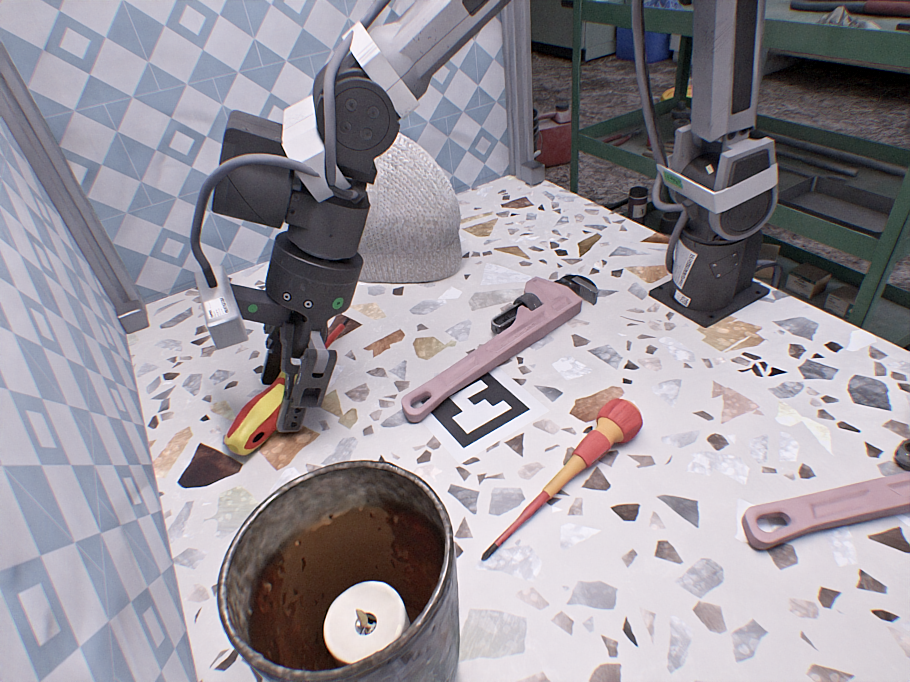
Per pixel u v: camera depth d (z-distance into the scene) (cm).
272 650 29.3
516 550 41.5
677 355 55.7
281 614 31.2
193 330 68.6
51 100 59.2
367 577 36.0
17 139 57.0
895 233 106.5
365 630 31.1
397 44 38.8
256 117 43.0
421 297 68.6
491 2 38.3
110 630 27.4
